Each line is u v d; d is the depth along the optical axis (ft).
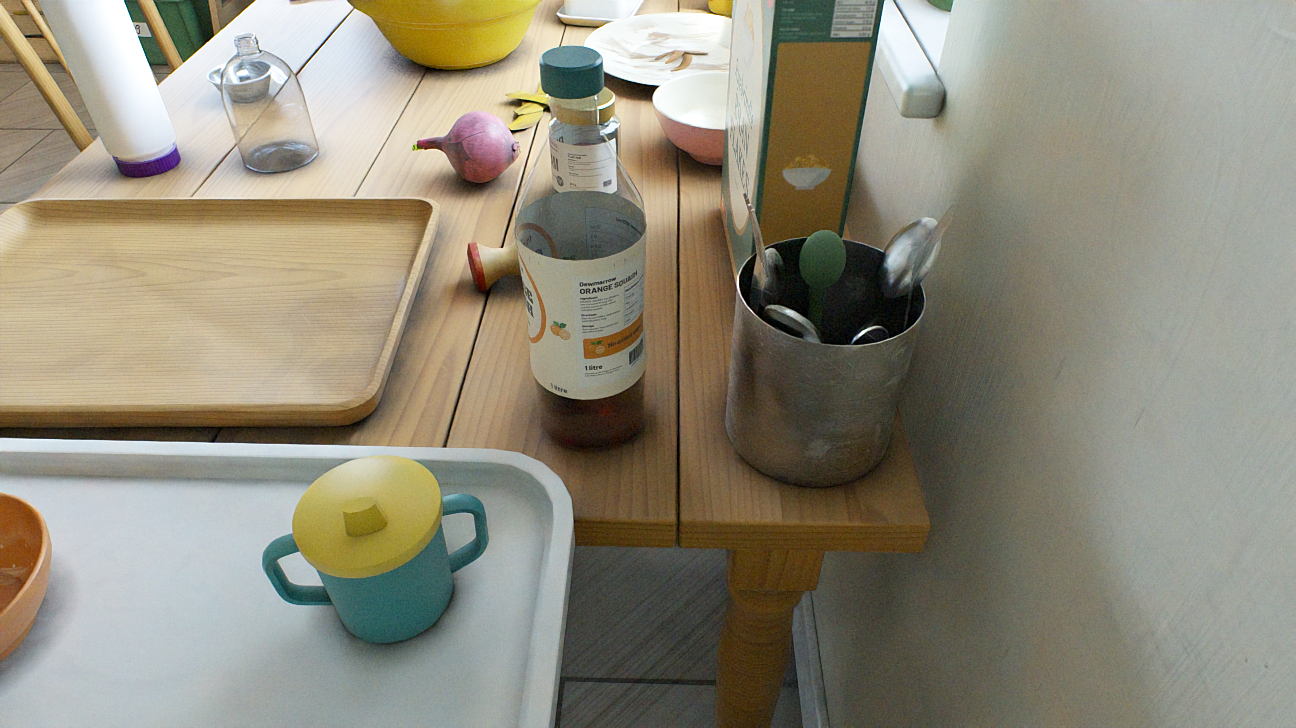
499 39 3.583
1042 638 1.619
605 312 1.723
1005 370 1.822
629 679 4.183
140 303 2.378
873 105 3.051
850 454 1.842
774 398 1.772
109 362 2.186
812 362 1.666
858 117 1.955
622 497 1.881
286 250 2.586
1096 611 1.420
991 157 1.923
